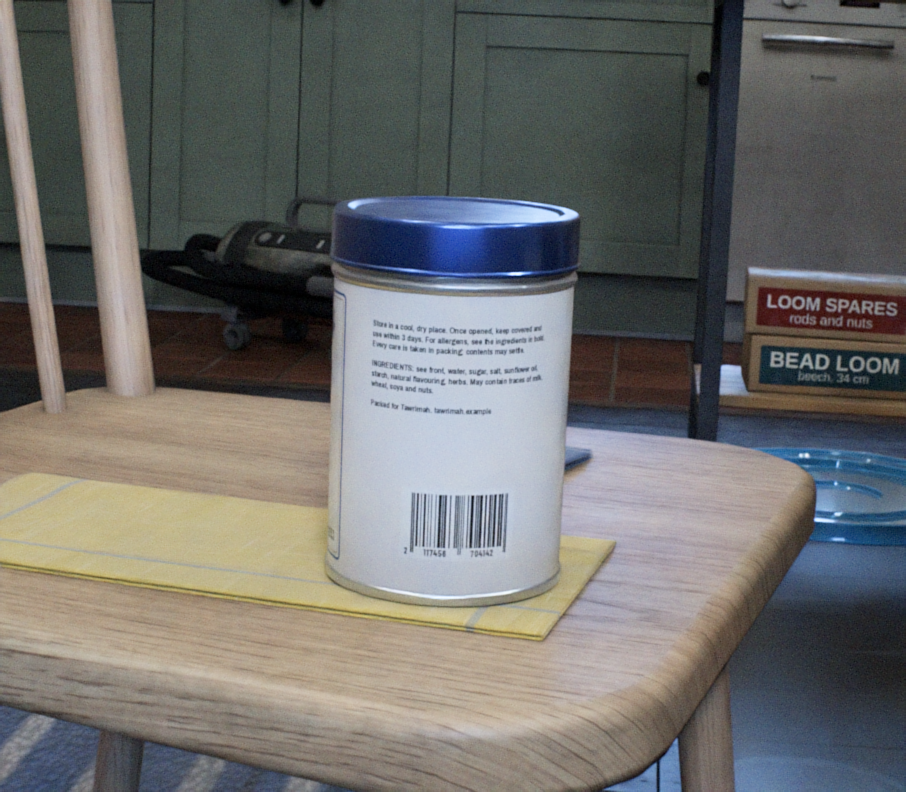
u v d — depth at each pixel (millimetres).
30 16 4113
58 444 819
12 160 875
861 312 2318
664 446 869
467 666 548
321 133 4089
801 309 2329
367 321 589
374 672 539
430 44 4026
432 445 586
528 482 599
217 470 783
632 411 3294
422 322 579
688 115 3992
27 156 875
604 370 3712
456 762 507
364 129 4085
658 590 634
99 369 3484
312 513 709
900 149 3941
